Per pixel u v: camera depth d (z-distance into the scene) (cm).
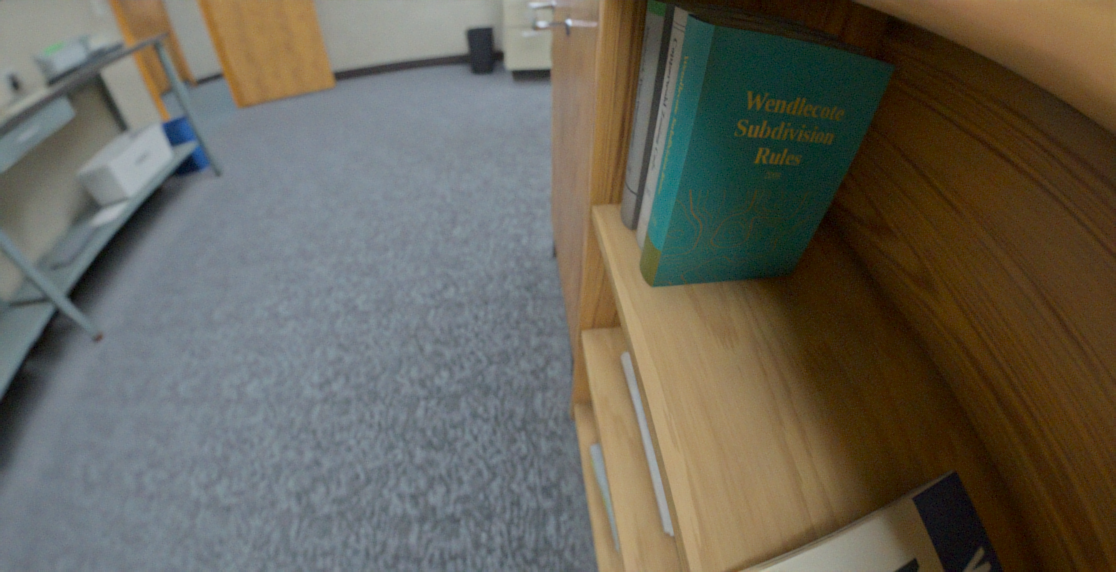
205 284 120.5
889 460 24.1
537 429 92.4
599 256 52.1
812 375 29.9
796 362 30.9
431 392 97.9
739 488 23.7
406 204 155.1
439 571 68.2
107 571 49.0
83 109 110.2
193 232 143.3
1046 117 16.5
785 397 28.6
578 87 56.2
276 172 178.2
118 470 67.8
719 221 31.2
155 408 83.5
